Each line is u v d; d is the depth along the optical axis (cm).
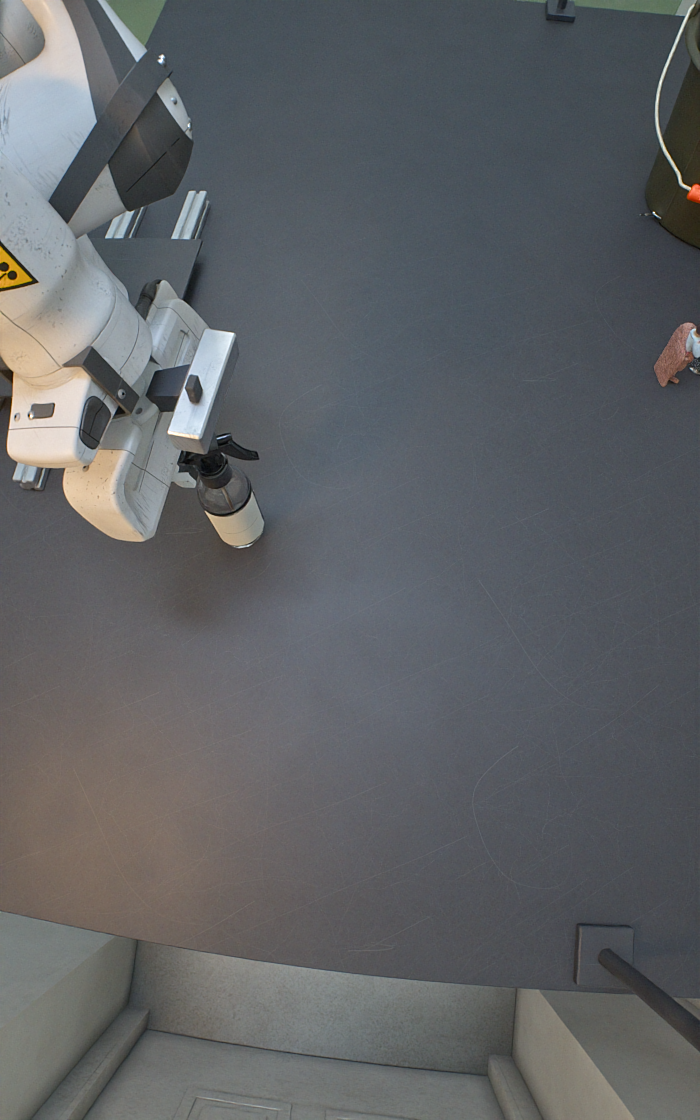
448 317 78.8
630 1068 82.0
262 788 59.6
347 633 64.8
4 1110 75.2
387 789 59.6
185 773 60.0
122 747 60.7
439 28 104.0
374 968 53.9
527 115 94.7
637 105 96.5
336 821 58.6
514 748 60.9
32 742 60.7
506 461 71.6
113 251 78.7
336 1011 122.4
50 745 60.6
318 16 105.3
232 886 56.4
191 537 68.4
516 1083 108.3
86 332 32.3
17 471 67.9
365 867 57.1
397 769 60.3
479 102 95.8
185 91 97.0
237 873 56.8
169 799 59.1
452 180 88.4
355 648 64.3
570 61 100.8
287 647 64.3
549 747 60.9
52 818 58.1
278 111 94.6
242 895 56.1
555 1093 94.4
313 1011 122.4
